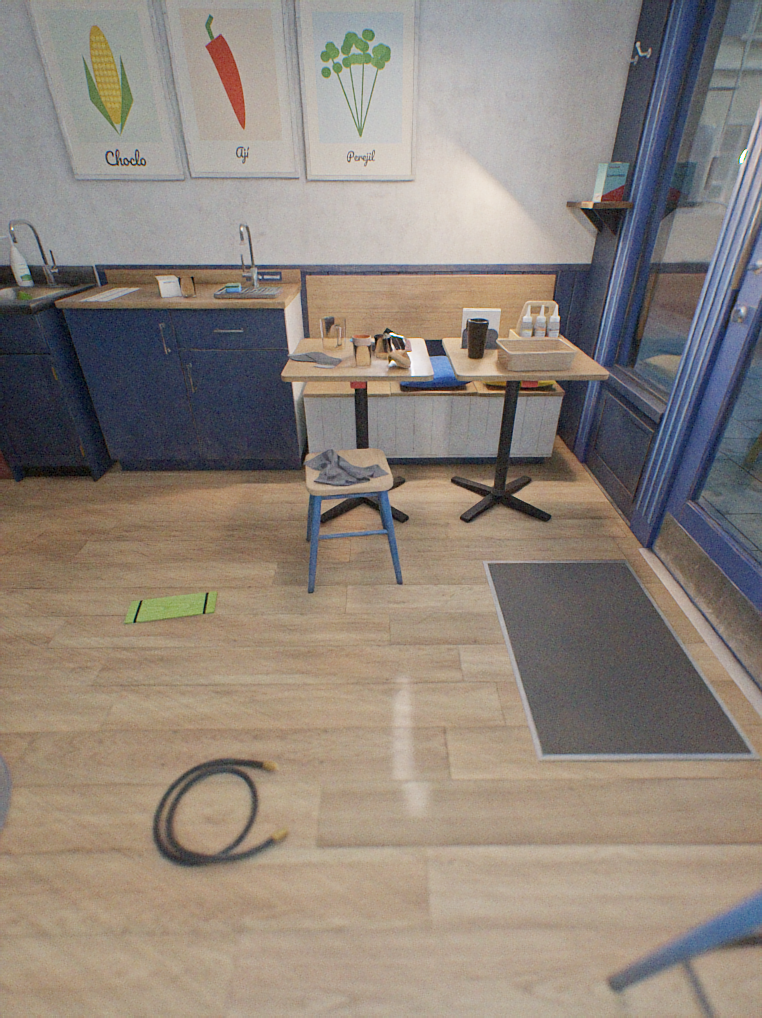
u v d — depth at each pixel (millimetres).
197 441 2734
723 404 1767
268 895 1143
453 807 1304
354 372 1996
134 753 1432
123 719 1525
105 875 1178
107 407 2628
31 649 1761
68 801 1321
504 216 2660
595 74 2364
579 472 2874
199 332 2434
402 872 1181
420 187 2588
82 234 2686
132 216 2644
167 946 1068
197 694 1600
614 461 2582
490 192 2603
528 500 2610
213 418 2666
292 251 2736
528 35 2291
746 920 713
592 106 2426
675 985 1016
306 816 1286
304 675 1662
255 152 2494
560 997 1000
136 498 2632
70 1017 979
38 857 1211
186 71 2333
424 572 2113
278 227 2676
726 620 1749
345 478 1842
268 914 1113
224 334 2440
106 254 2736
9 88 2372
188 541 2305
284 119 2428
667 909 1121
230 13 2233
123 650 1755
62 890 1154
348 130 2452
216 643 1781
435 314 2875
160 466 2879
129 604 1951
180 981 1021
